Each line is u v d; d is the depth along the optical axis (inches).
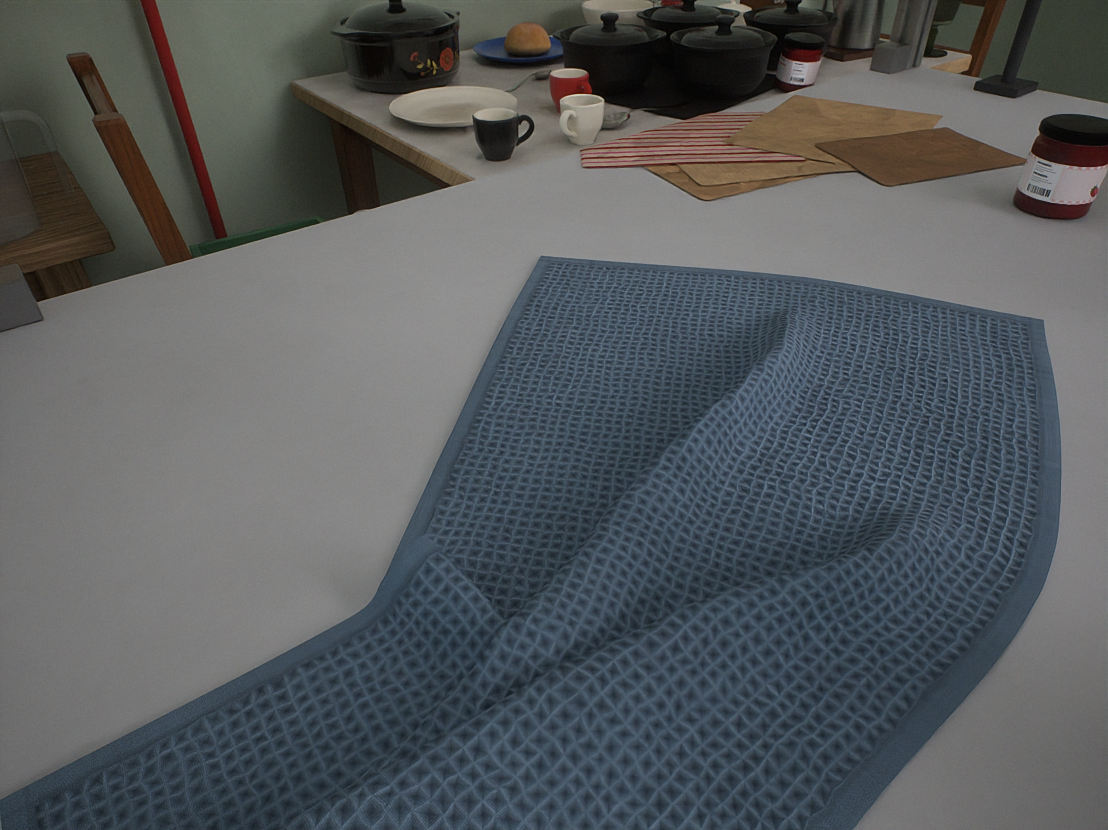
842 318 21.95
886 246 25.94
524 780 10.78
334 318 22.67
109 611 14.13
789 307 22.47
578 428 18.08
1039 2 38.10
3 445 18.11
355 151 55.32
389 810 10.29
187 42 49.72
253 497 16.53
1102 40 78.38
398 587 13.55
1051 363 20.12
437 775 10.65
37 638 13.68
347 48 49.17
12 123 46.25
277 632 13.69
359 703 12.41
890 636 13.23
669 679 12.07
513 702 11.51
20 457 17.75
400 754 11.31
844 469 16.76
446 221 28.27
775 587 12.97
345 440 18.04
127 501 16.49
